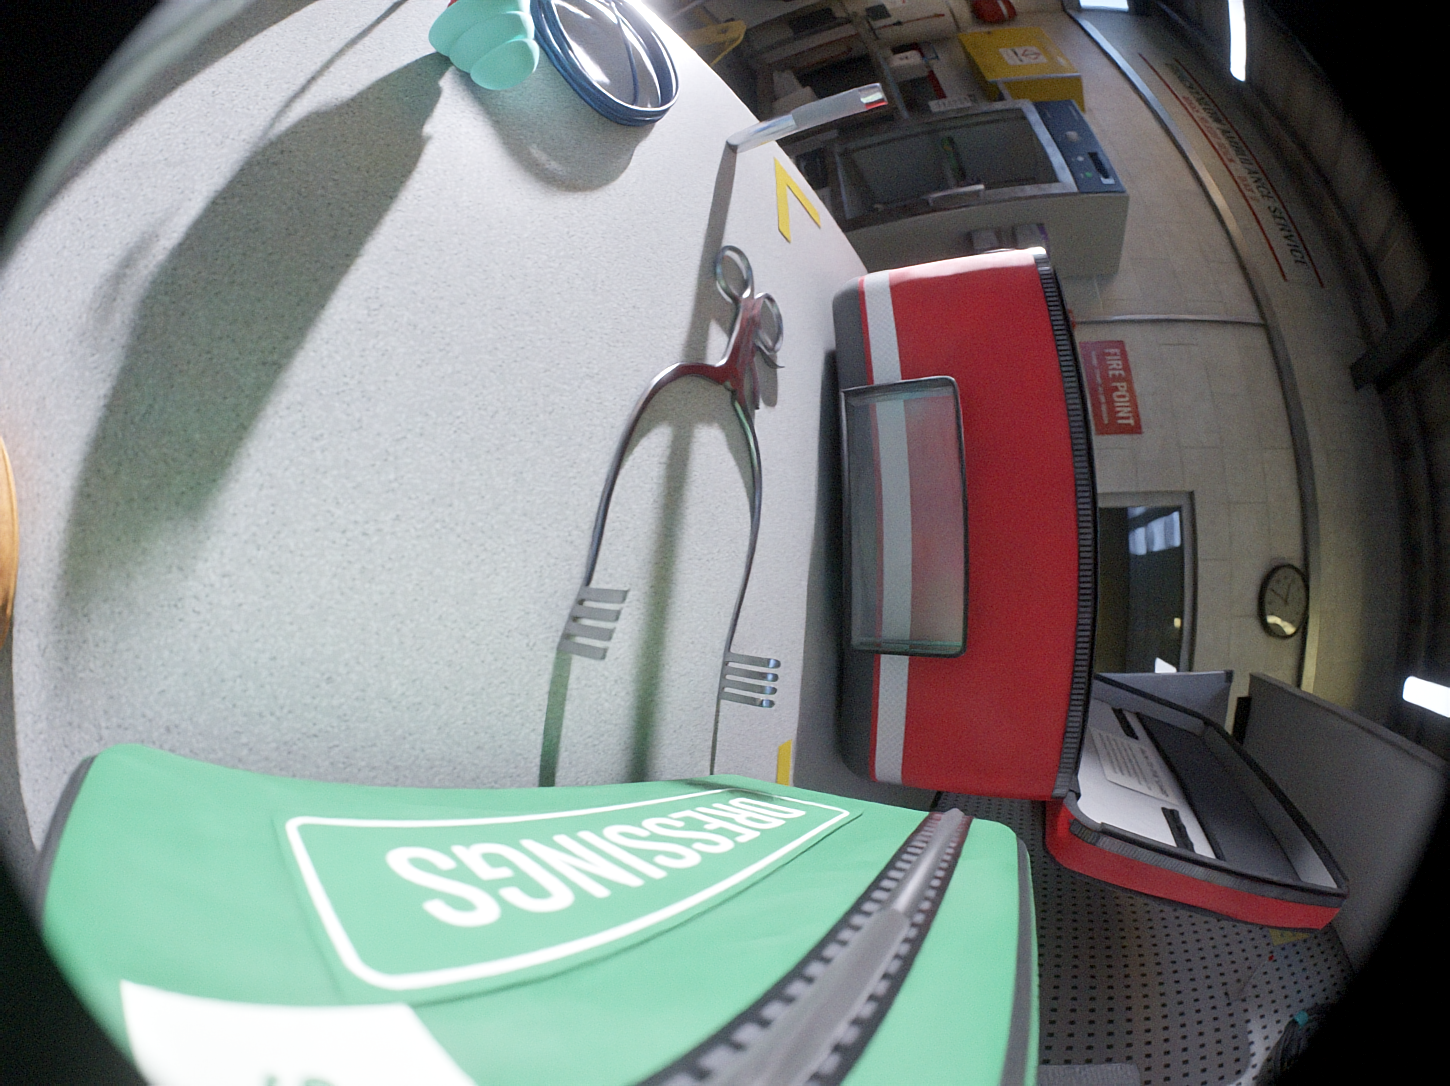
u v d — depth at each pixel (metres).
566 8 0.103
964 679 0.229
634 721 0.146
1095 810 0.245
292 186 0.055
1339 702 0.638
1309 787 0.233
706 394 0.181
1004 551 0.219
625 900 0.052
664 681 0.159
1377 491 0.524
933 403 0.241
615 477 0.138
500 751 0.106
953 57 1.693
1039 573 0.208
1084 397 0.193
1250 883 0.098
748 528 0.205
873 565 0.262
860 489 0.268
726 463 0.192
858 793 0.344
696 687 0.173
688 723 0.169
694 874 0.065
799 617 0.246
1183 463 1.270
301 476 0.070
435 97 0.077
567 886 0.053
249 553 0.061
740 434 0.201
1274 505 0.984
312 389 0.071
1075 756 0.190
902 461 0.251
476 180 0.095
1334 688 0.676
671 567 0.163
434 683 0.094
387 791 0.066
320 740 0.070
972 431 0.230
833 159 1.585
